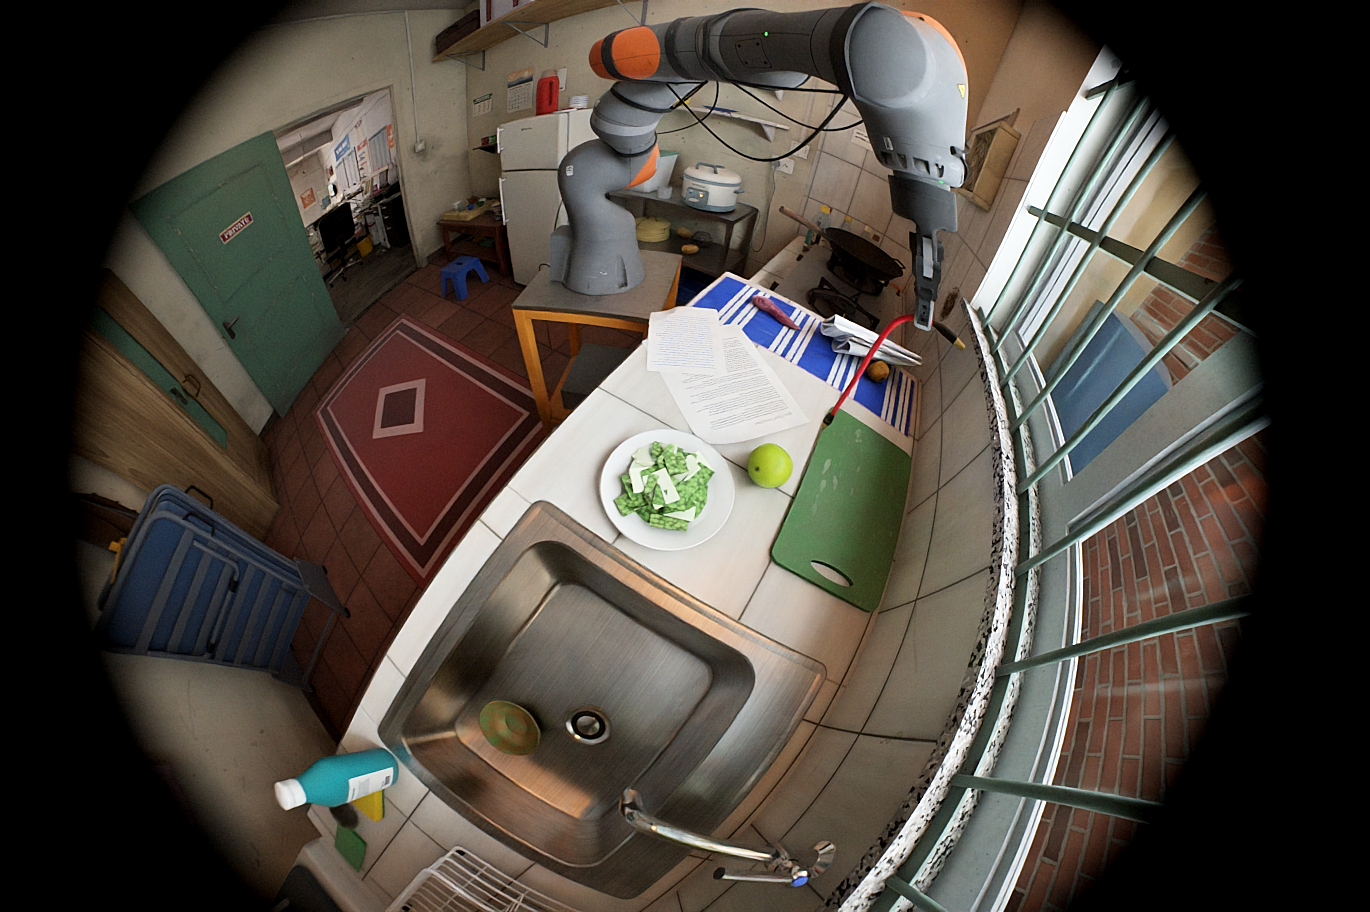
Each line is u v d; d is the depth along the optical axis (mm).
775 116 922
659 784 370
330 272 2491
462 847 177
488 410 1537
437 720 385
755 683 409
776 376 683
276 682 432
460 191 2023
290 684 505
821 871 105
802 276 1001
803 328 778
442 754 336
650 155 555
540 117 902
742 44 121
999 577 210
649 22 528
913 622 353
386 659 347
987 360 397
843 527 525
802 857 129
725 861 216
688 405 624
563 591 623
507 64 841
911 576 429
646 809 316
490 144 1483
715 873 104
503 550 469
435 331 1802
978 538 299
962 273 583
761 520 533
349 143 1595
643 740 493
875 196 1020
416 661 361
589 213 682
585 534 495
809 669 420
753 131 1056
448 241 2093
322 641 779
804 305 906
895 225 1076
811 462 579
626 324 862
